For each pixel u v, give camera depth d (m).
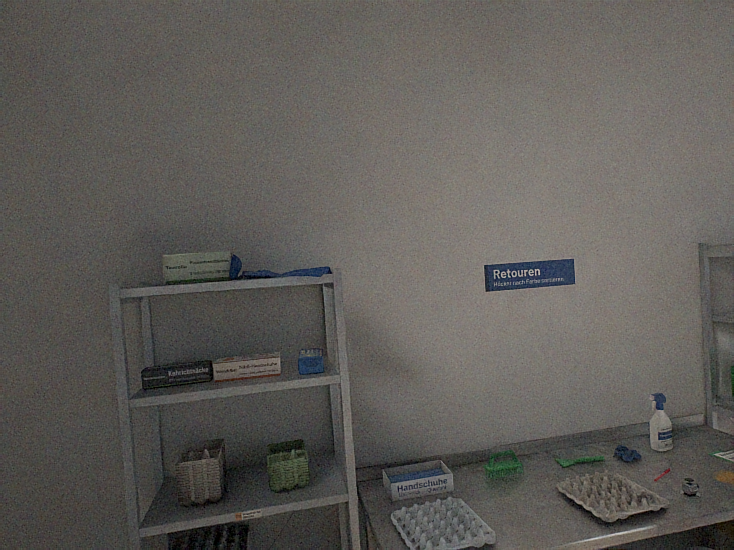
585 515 1.714
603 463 2.120
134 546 1.566
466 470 2.145
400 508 1.852
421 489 1.934
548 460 2.190
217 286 1.614
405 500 1.912
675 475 1.964
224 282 1.619
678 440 2.313
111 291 1.543
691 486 1.784
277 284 1.656
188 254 1.694
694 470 1.996
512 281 2.280
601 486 1.880
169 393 1.600
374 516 1.806
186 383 1.713
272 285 1.653
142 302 1.904
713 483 1.878
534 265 2.304
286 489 1.780
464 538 1.573
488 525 1.693
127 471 1.559
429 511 1.771
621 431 2.382
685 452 2.174
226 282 1.620
